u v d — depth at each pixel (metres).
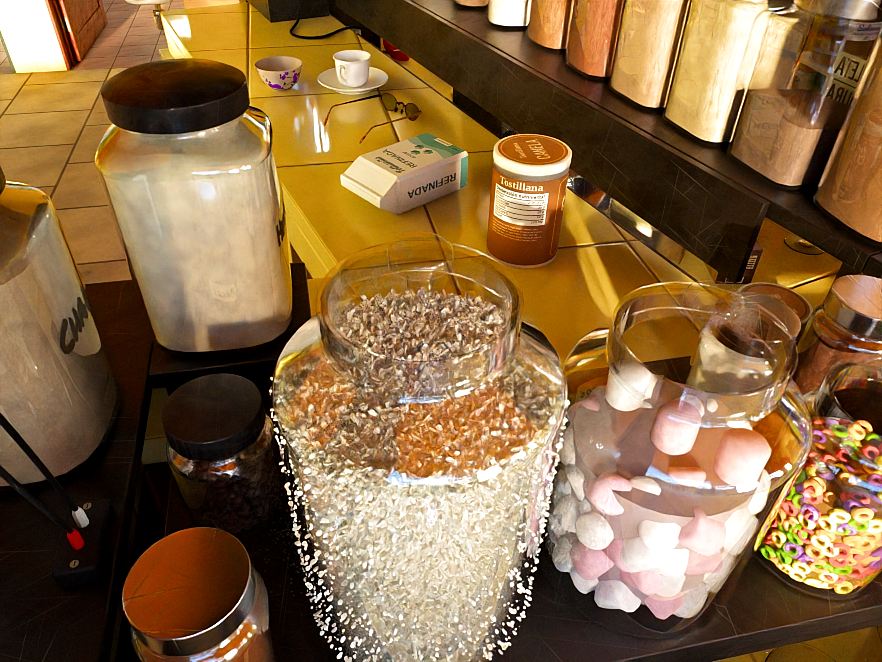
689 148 0.906
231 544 0.424
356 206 1.056
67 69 4.621
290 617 0.512
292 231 1.131
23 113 4.050
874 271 0.708
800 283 1.232
